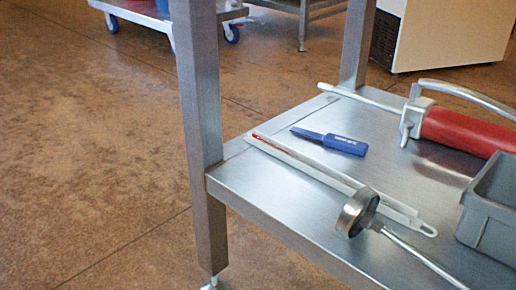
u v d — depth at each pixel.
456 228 0.465
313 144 0.645
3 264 0.817
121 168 1.104
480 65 1.783
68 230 0.900
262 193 0.538
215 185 0.569
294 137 0.663
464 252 0.451
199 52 0.491
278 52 1.922
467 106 1.436
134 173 1.085
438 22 1.575
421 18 1.544
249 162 0.601
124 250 0.850
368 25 0.770
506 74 1.694
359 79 0.824
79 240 0.874
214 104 0.543
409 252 0.421
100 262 0.822
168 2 1.653
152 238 0.880
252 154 0.619
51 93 1.518
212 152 0.576
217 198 0.579
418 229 0.477
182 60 0.508
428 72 1.711
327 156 0.615
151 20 1.751
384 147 0.638
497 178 0.512
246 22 2.371
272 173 0.577
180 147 1.197
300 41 1.916
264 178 0.567
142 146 1.201
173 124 1.317
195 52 0.487
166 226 0.912
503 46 1.730
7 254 0.840
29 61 1.808
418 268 0.431
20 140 1.228
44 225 0.914
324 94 0.806
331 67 1.757
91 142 1.220
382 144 0.645
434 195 0.536
